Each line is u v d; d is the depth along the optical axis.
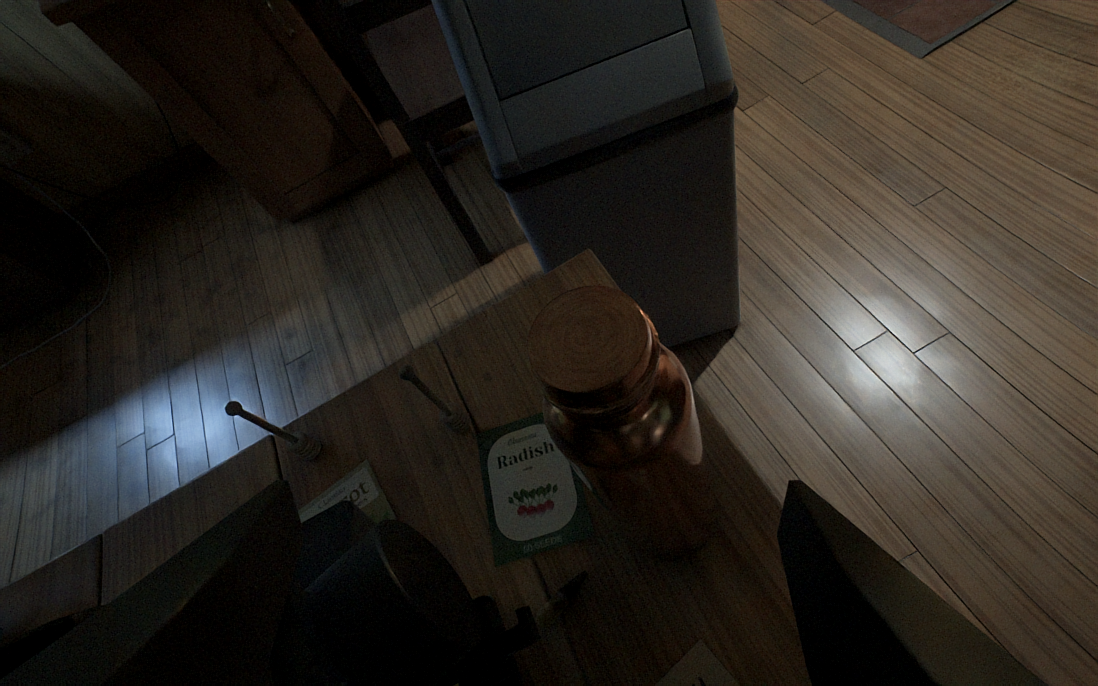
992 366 1.175
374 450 0.574
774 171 1.545
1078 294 1.202
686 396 0.289
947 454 1.121
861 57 1.656
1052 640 0.965
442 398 0.582
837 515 0.072
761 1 1.880
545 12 0.801
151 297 1.965
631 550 0.467
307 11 1.958
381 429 0.583
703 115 0.846
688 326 1.304
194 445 1.612
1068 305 1.196
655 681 0.421
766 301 1.370
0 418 1.860
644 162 0.902
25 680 0.055
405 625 0.221
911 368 1.213
